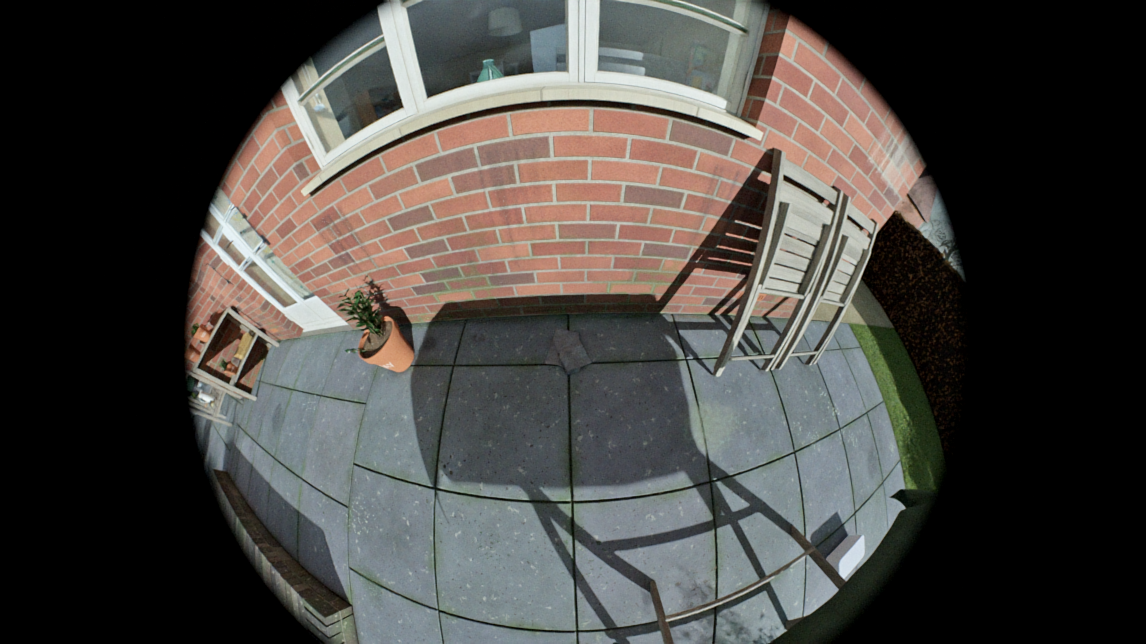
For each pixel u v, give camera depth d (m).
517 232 0.693
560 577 0.524
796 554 0.428
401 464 0.705
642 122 0.376
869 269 1.573
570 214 0.645
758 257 0.557
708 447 0.771
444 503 0.646
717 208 0.584
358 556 0.419
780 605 0.298
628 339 1.047
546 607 0.449
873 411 0.716
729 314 1.145
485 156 0.443
